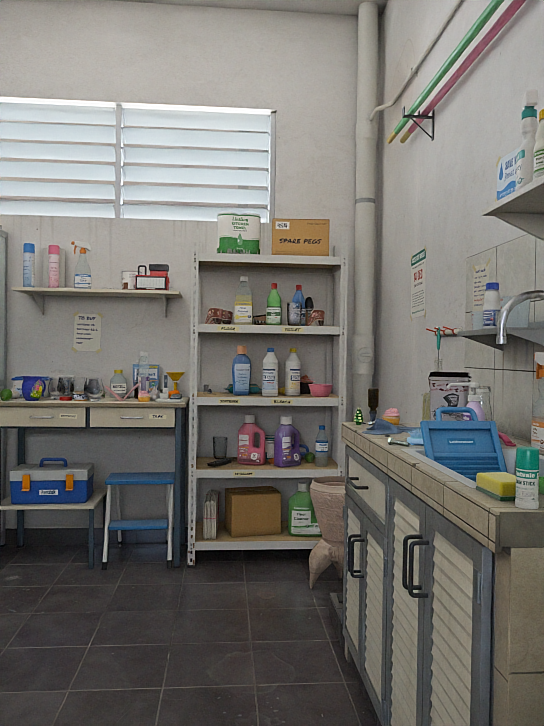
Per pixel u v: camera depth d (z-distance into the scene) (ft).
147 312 11.349
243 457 10.624
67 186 11.308
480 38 7.012
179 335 11.405
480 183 6.960
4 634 7.661
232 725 5.850
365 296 11.187
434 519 4.041
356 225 11.281
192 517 10.123
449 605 3.795
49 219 11.178
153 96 11.299
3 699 6.232
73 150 11.350
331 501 8.929
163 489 11.423
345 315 10.284
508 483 3.332
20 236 11.140
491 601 3.322
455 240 7.695
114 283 11.292
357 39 11.597
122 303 11.309
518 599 3.122
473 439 5.161
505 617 3.156
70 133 11.387
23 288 10.332
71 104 11.378
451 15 7.792
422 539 4.277
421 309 8.978
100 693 6.368
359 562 6.220
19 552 10.786
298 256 10.210
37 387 9.990
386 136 11.087
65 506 9.956
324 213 11.596
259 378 11.541
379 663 5.476
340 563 9.056
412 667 4.499
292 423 11.606
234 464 10.644
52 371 11.223
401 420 9.927
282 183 11.521
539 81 5.673
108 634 7.701
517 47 6.113
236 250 10.355
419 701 4.297
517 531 3.116
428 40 8.831
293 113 11.518
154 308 11.359
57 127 11.259
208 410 11.470
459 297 7.540
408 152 9.733
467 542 3.493
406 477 4.617
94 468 11.313
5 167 11.266
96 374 11.290
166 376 10.287
